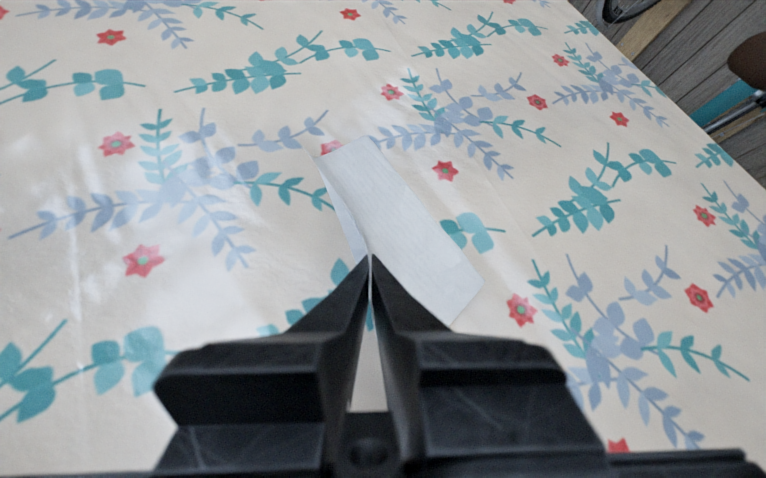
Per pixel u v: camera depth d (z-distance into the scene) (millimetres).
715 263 254
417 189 240
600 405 189
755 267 259
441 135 270
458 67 317
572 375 195
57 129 214
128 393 155
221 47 276
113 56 251
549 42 366
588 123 309
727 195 294
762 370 217
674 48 1464
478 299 207
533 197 255
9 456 139
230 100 250
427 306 193
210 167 220
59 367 156
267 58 279
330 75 282
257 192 217
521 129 290
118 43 259
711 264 253
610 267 236
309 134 247
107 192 200
